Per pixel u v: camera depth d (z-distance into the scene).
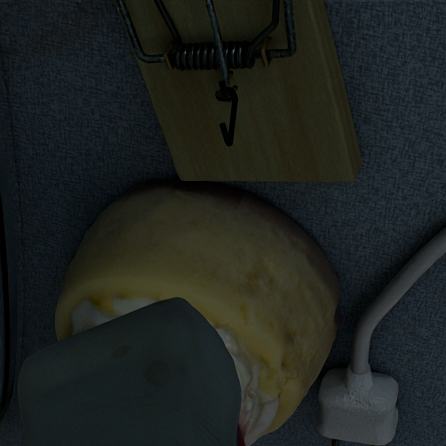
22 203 0.325
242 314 0.271
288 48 0.236
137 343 0.085
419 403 0.332
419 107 0.253
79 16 0.267
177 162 0.278
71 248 0.333
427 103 0.251
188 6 0.242
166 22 0.245
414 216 0.278
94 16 0.265
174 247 0.275
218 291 0.270
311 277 0.290
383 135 0.263
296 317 0.282
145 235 0.280
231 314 0.270
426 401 0.330
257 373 0.274
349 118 0.258
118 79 0.278
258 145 0.265
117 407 0.078
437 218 0.276
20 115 0.299
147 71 0.260
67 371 0.086
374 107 0.258
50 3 0.267
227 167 0.274
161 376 0.081
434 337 0.308
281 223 0.288
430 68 0.244
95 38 0.270
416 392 0.329
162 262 0.273
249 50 0.237
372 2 0.237
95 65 0.277
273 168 0.269
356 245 0.292
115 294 0.275
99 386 0.082
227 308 0.269
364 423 0.323
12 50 0.282
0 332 0.355
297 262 0.286
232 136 0.242
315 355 0.292
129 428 0.075
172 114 0.267
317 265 0.292
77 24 0.269
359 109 0.259
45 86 0.288
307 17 0.234
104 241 0.287
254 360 0.274
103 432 0.075
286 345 0.278
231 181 0.291
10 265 0.338
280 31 0.239
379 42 0.244
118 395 0.079
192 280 0.270
